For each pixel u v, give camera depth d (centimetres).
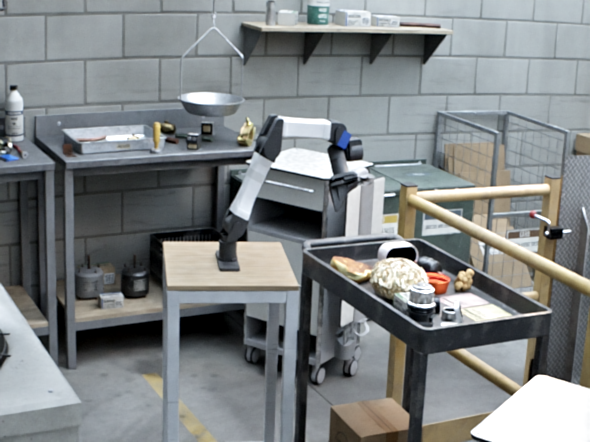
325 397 506.1
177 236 570.4
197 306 537.5
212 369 525.4
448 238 607.5
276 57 578.3
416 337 321.4
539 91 674.3
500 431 261.4
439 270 377.3
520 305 355.0
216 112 520.7
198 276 360.6
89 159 484.2
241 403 493.3
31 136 524.6
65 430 198.2
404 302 340.7
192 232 574.1
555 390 286.4
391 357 443.6
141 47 538.9
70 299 501.8
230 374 521.6
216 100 544.8
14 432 192.5
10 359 210.4
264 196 503.1
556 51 671.2
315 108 599.9
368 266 374.2
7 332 223.6
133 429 461.5
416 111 633.6
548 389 286.7
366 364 545.5
